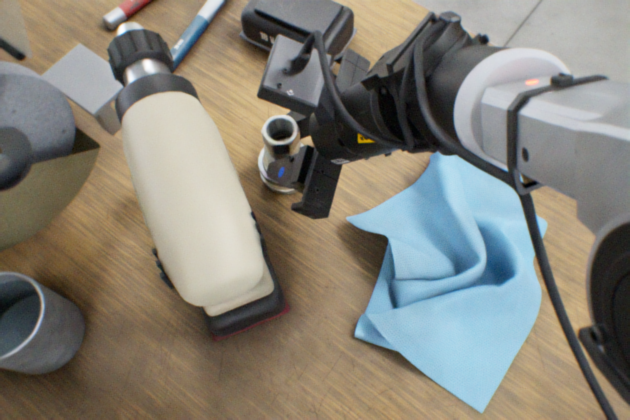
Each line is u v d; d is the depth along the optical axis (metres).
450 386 0.500
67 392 0.506
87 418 0.497
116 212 0.575
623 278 0.138
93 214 0.574
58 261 0.555
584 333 0.164
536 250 0.264
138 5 0.669
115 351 0.519
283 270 0.547
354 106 0.398
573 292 0.533
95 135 0.611
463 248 0.528
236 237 0.314
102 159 0.600
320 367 0.510
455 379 0.502
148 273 0.548
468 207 0.535
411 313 0.501
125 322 0.529
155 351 0.518
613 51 1.748
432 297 0.515
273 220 0.568
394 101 0.384
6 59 0.653
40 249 0.560
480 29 1.794
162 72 0.375
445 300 0.498
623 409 0.492
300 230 0.563
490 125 0.254
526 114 0.219
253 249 0.321
